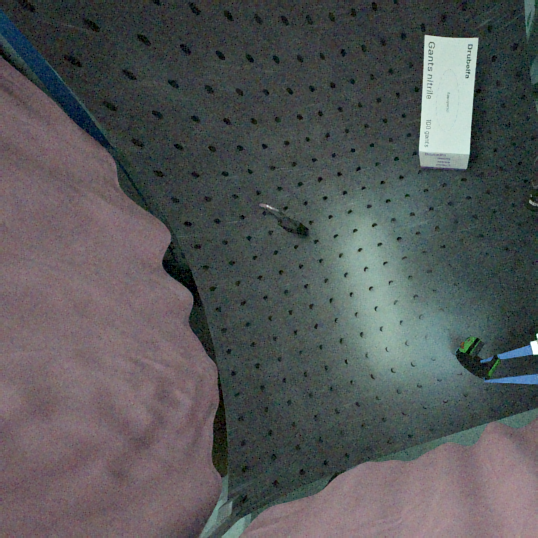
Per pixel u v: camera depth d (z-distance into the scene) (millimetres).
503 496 435
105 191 682
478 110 742
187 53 750
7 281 534
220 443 808
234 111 734
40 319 549
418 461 631
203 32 746
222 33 747
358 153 729
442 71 678
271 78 743
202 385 641
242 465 655
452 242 707
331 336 682
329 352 678
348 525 462
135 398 557
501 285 696
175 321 663
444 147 660
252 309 688
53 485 517
